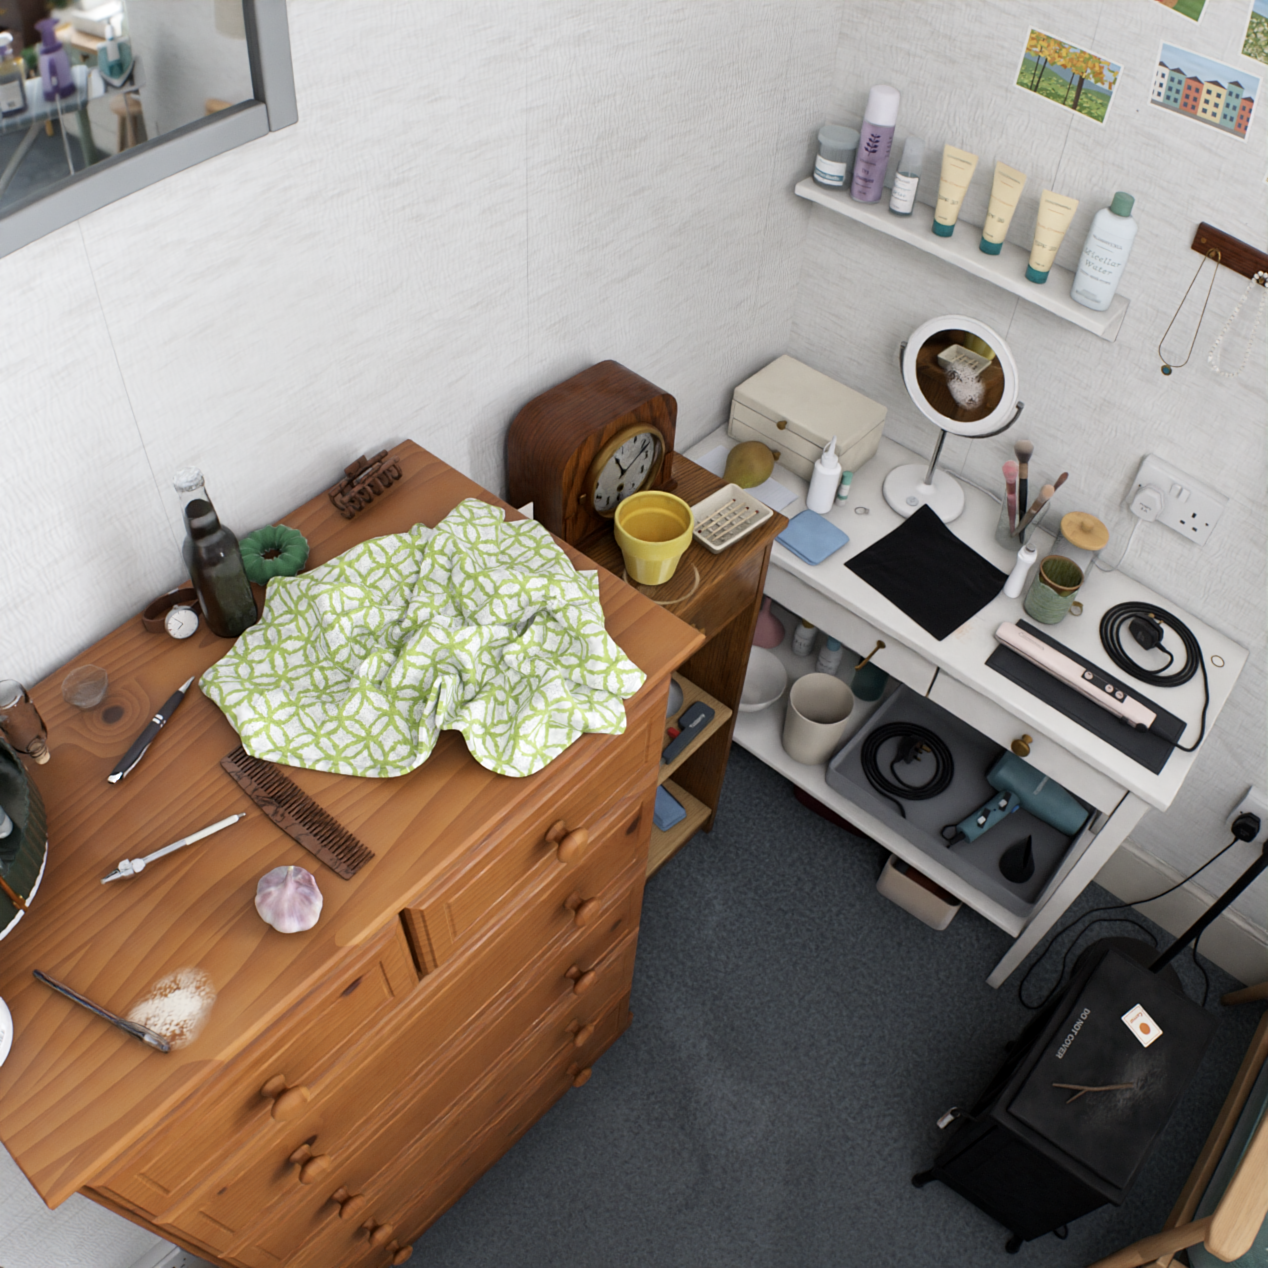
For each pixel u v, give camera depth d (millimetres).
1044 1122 1404
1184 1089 1442
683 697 1919
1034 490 1780
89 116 732
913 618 1636
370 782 958
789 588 1775
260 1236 1078
